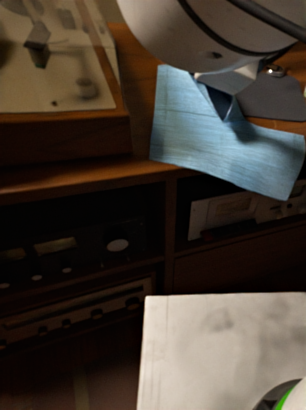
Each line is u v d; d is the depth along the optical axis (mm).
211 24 162
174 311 395
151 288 924
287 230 930
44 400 935
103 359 1010
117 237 661
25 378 962
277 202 829
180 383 352
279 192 644
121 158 547
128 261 761
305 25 150
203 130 622
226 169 583
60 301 801
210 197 709
